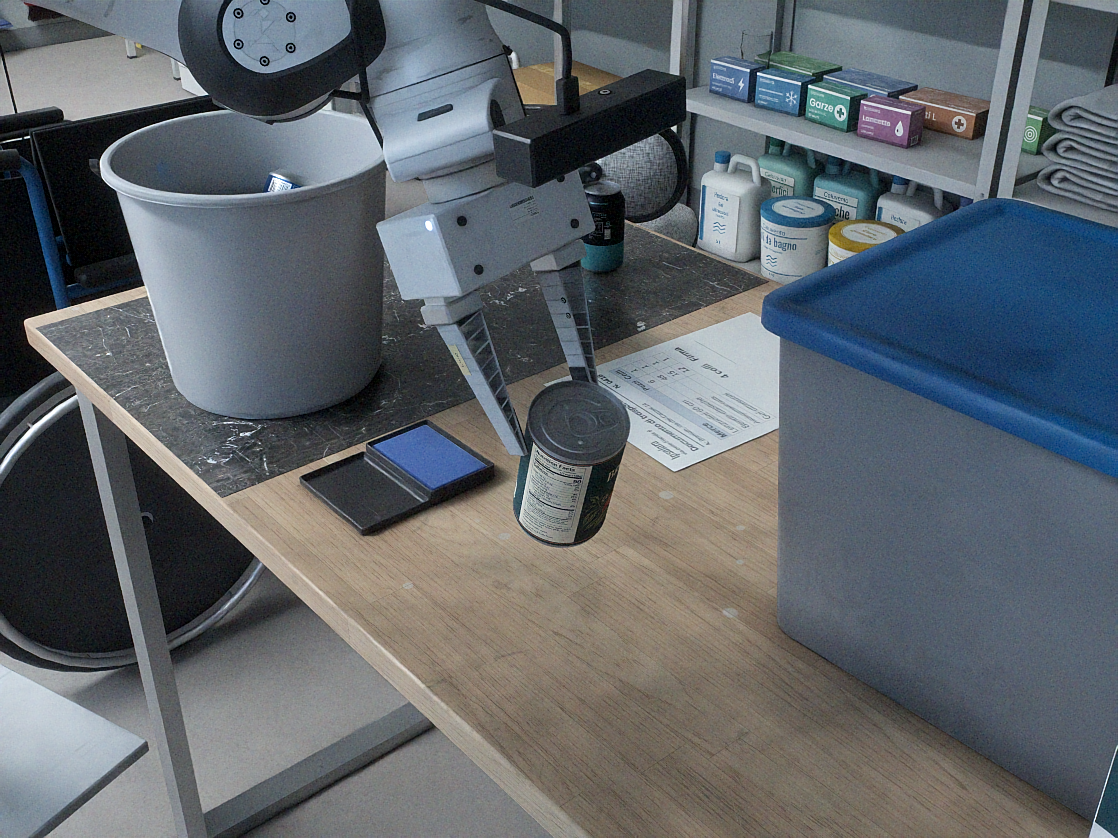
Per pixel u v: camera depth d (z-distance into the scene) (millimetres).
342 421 1242
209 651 2272
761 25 3658
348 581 1020
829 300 842
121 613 2155
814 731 872
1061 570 739
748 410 1260
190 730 2099
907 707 887
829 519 871
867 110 3020
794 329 811
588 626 970
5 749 1033
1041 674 782
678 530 1081
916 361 757
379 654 953
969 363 763
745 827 799
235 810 1912
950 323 811
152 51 6046
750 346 1382
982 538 774
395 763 2034
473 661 936
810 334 802
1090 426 690
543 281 824
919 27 3259
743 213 3426
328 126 1319
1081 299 843
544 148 637
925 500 797
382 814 1942
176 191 1308
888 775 837
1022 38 2584
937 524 798
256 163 1346
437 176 750
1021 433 710
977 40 3144
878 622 875
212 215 1110
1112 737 760
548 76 3962
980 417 727
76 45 6149
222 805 1921
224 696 2170
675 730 873
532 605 993
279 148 1342
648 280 1537
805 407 845
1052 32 2987
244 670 2227
